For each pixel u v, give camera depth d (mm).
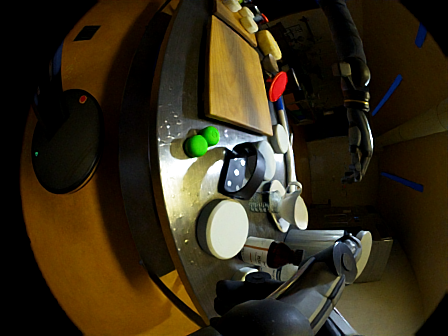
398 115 1979
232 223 248
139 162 633
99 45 296
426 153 1122
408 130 1306
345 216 2848
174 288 852
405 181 2032
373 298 1132
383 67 1747
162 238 695
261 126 376
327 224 2719
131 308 466
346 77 166
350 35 143
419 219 1325
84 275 276
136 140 617
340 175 5369
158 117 173
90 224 453
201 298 190
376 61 1930
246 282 60
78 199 404
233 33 300
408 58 651
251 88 352
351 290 1602
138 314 483
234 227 251
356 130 216
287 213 414
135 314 462
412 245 1375
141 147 645
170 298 422
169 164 188
